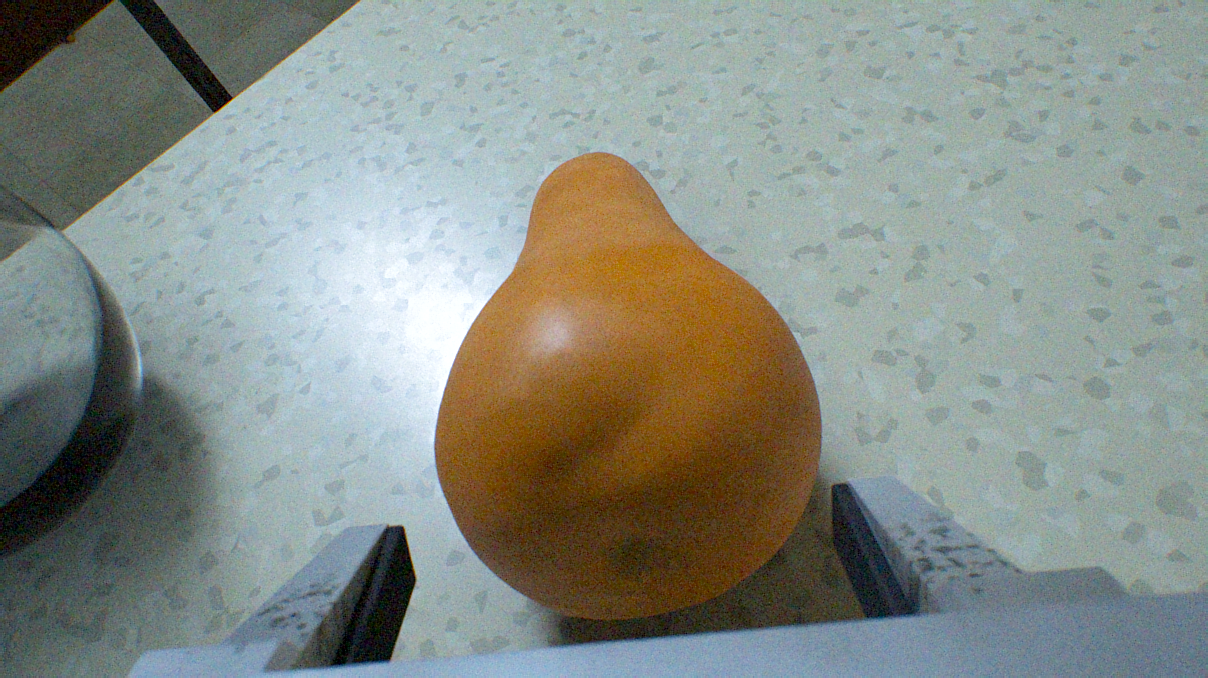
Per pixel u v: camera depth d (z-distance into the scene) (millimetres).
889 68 235
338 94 281
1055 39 229
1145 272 183
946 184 208
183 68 670
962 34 237
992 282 189
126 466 209
